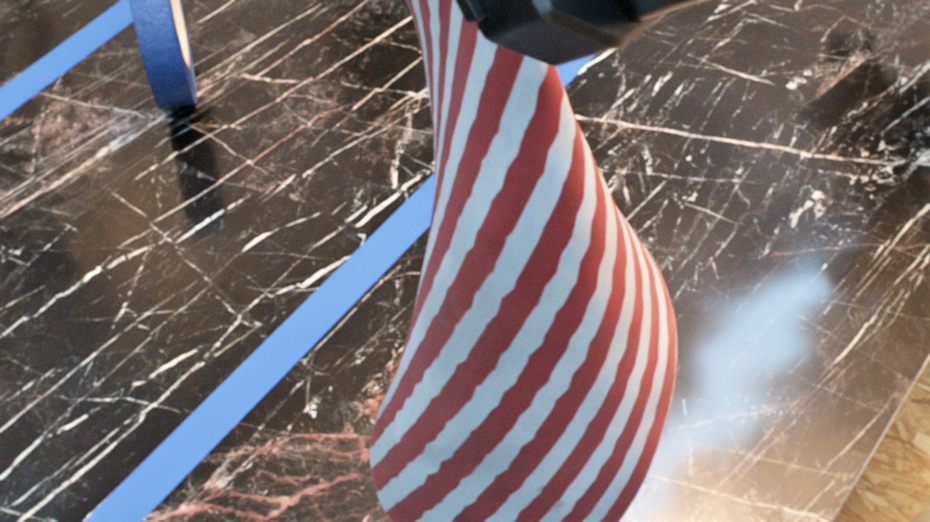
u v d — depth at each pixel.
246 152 0.804
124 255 0.747
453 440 0.461
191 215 0.768
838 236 0.748
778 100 0.828
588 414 0.446
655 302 0.456
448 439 0.462
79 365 0.693
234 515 0.630
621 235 0.416
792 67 0.850
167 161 0.799
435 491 0.487
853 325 0.703
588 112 0.823
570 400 0.437
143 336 0.706
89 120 0.826
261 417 0.669
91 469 0.649
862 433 0.656
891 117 0.816
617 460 0.475
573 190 0.380
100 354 0.698
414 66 0.857
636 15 0.256
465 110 0.379
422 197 0.774
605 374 0.436
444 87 0.403
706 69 0.850
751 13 0.889
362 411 0.670
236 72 0.856
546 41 0.260
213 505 0.634
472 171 0.385
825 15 0.886
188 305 0.721
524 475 0.464
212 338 0.704
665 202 0.769
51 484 0.644
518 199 0.379
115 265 0.742
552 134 0.367
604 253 0.405
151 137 0.814
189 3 0.907
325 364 0.691
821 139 0.803
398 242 0.750
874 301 0.715
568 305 0.406
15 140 0.814
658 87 0.839
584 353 0.423
